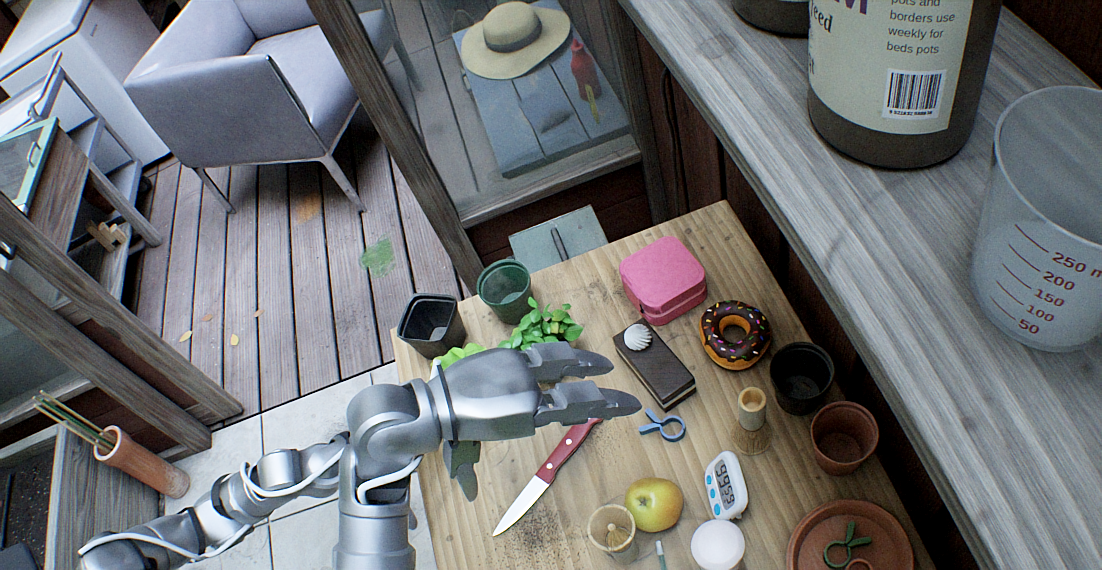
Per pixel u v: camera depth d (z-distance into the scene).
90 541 0.635
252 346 2.267
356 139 2.752
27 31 2.537
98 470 1.777
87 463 1.741
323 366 2.146
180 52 2.229
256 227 2.615
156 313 2.493
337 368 2.132
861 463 0.822
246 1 2.396
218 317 2.388
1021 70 0.331
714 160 1.192
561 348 0.621
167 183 2.969
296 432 2.027
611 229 1.859
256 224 2.626
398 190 2.512
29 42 2.430
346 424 2.001
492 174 2.436
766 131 0.347
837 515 0.790
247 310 2.368
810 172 0.325
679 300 0.973
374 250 2.371
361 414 0.528
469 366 0.576
